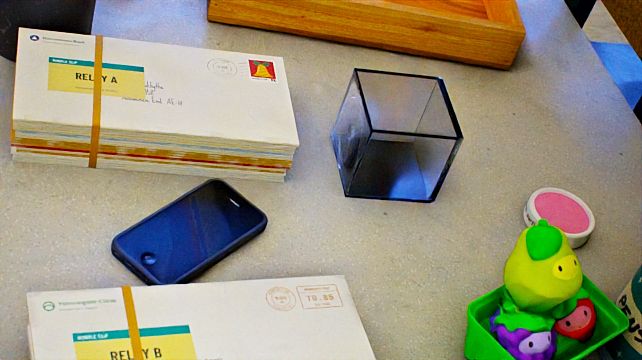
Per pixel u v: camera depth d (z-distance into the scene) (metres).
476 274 0.872
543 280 0.755
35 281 0.754
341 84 1.004
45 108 0.814
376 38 1.045
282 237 0.846
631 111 1.096
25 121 0.803
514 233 0.919
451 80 1.054
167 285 0.725
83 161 0.840
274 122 0.871
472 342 0.788
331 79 1.006
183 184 0.859
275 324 0.724
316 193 0.891
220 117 0.858
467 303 0.847
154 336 0.691
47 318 0.680
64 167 0.839
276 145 0.859
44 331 0.672
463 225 0.910
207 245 0.807
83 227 0.801
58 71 0.847
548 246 0.755
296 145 0.861
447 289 0.852
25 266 0.761
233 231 0.824
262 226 0.835
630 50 1.269
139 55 0.887
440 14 1.035
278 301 0.739
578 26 1.188
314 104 0.973
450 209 0.920
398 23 1.034
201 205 0.835
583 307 0.800
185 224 0.817
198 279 0.794
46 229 0.790
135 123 0.828
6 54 0.907
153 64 0.883
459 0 1.142
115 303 0.702
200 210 0.831
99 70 0.858
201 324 0.708
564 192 0.948
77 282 0.763
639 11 1.056
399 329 0.809
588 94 1.098
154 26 0.993
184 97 0.864
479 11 1.137
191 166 0.861
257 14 1.015
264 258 0.825
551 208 0.936
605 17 2.939
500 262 0.889
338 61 1.028
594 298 0.823
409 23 1.034
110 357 0.671
